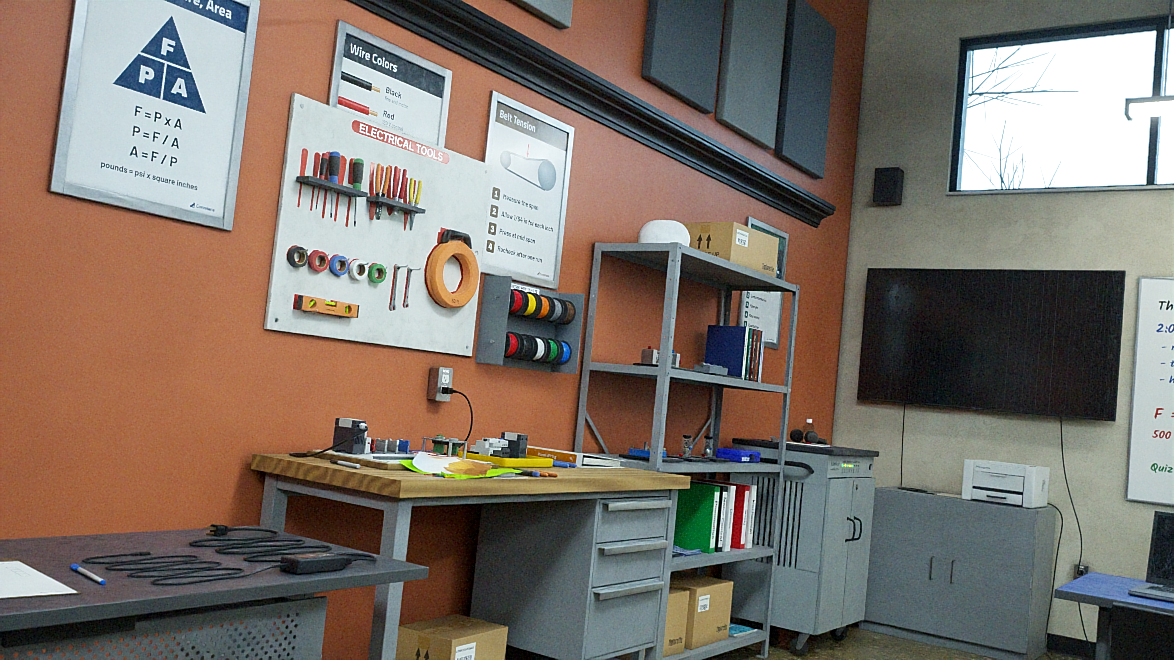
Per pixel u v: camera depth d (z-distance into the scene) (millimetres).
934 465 6224
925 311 6262
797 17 5780
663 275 4825
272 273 3013
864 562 5448
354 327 3272
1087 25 6040
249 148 2943
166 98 2719
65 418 2544
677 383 4976
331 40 3166
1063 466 5776
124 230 2647
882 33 6709
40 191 2470
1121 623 2394
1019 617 5373
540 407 4104
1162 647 2344
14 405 2443
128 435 2682
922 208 6435
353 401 3304
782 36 5634
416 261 3483
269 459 2916
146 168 2682
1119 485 5646
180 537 2338
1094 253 5844
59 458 2536
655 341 4793
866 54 6757
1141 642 2371
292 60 3050
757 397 5697
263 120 2977
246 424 2977
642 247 4191
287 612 2134
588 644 3393
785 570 5090
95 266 2589
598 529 3410
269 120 2994
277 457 2916
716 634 4628
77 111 2527
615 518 3491
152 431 2736
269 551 2265
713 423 5246
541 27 4000
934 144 6435
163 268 2741
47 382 2504
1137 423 5617
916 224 6446
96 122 2568
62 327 2528
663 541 3706
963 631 5524
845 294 6661
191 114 2781
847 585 5260
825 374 6471
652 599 3713
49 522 2523
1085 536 5715
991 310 6042
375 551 3411
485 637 3320
